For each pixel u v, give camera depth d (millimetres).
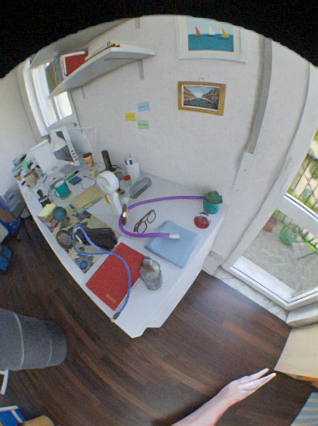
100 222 599
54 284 1250
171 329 1051
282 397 585
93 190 729
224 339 983
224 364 878
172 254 500
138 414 672
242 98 227
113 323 1079
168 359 932
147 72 254
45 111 818
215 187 604
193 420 548
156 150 621
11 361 360
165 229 542
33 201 792
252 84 161
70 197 735
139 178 769
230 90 222
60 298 1178
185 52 127
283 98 140
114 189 479
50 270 1333
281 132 244
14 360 387
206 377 837
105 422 591
